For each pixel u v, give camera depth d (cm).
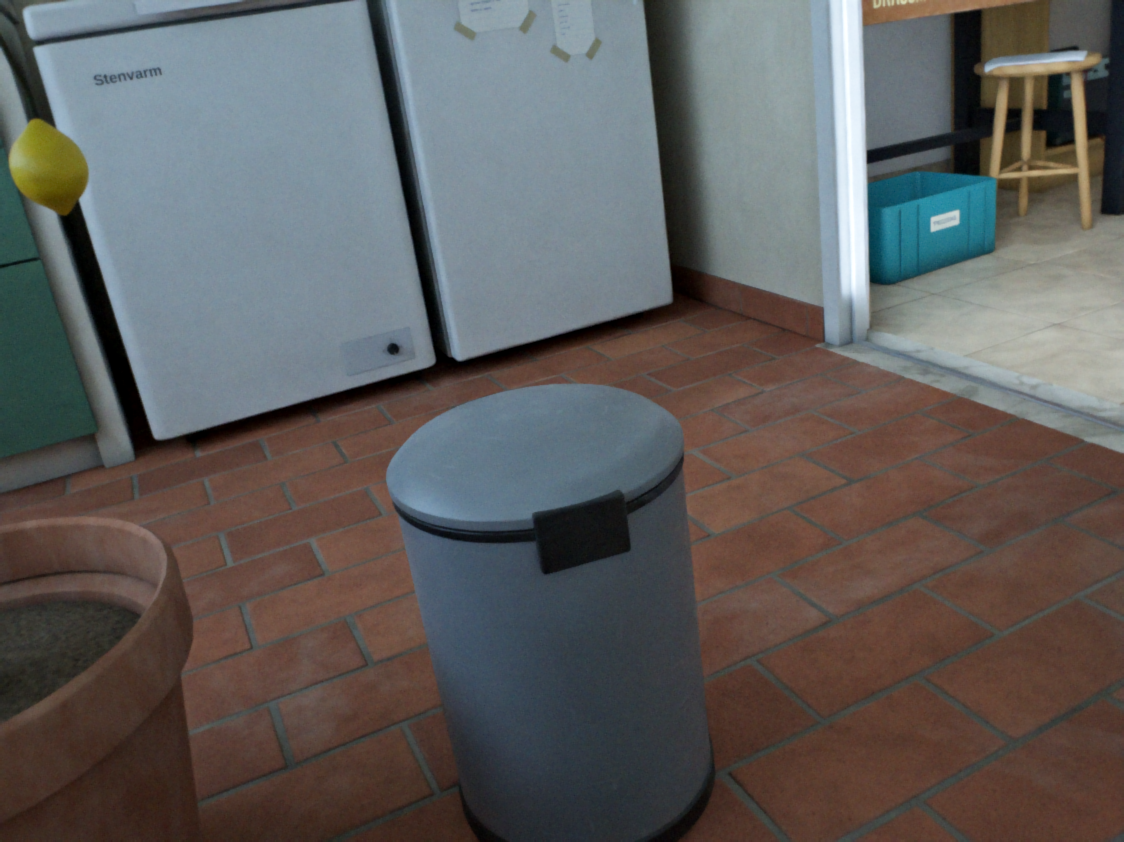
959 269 235.1
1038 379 167.0
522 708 76.1
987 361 177.7
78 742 63.4
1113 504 125.7
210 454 188.4
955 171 310.6
